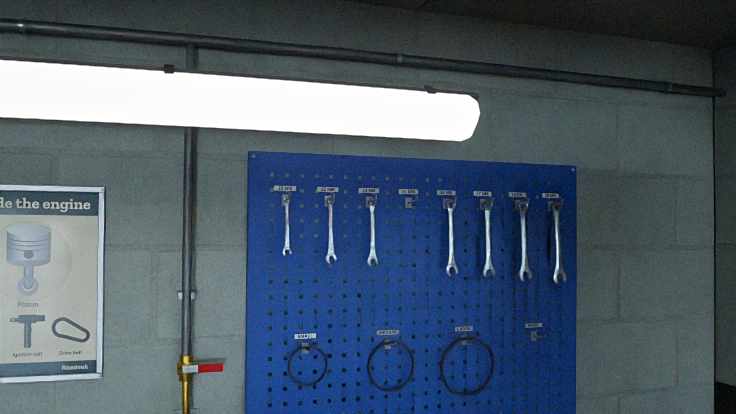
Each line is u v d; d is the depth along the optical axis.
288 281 1.579
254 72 1.597
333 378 1.609
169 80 1.340
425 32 1.746
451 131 1.570
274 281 1.568
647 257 1.961
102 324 1.461
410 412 1.671
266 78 1.419
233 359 1.563
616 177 1.932
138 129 1.507
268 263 1.565
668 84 1.939
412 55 1.681
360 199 1.643
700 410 2.014
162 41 1.484
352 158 1.639
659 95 1.993
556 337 1.815
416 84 1.735
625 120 1.948
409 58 1.670
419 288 1.688
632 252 1.943
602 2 1.654
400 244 1.674
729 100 1.999
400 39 1.722
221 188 1.565
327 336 1.607
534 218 1.802
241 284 1.574
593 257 1.898
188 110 1.366
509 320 1.769
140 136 1.508
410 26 1.732
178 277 1.527
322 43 1.653
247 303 1.547
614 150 1.932
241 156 1.583
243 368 1.570
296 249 1.588
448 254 1.716
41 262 1.428
